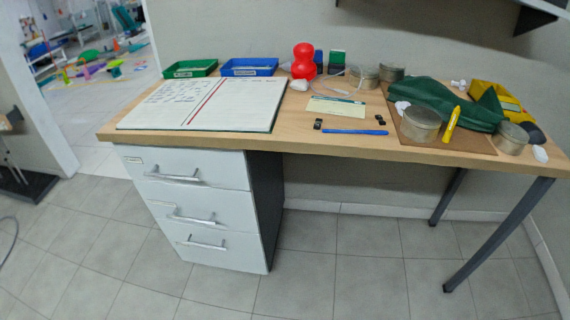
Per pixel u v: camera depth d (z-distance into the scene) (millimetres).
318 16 729
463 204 1201
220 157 586
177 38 818
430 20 676
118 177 1557
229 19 762
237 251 889
